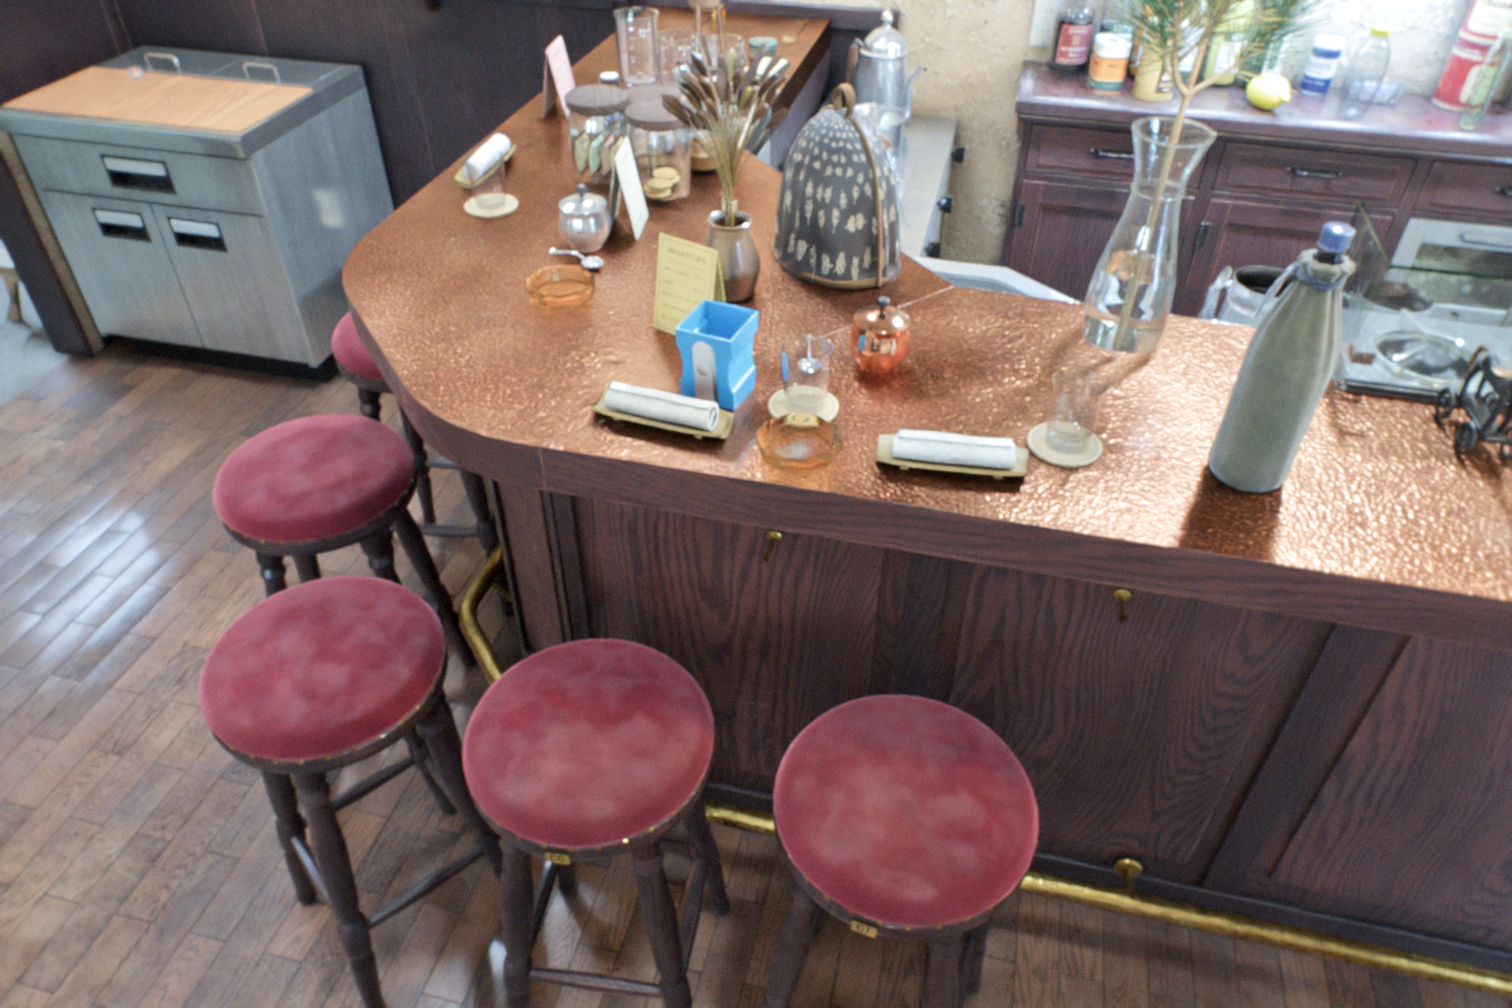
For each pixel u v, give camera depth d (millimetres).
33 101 2830
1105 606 1488
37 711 2244
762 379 1385
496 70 3030
